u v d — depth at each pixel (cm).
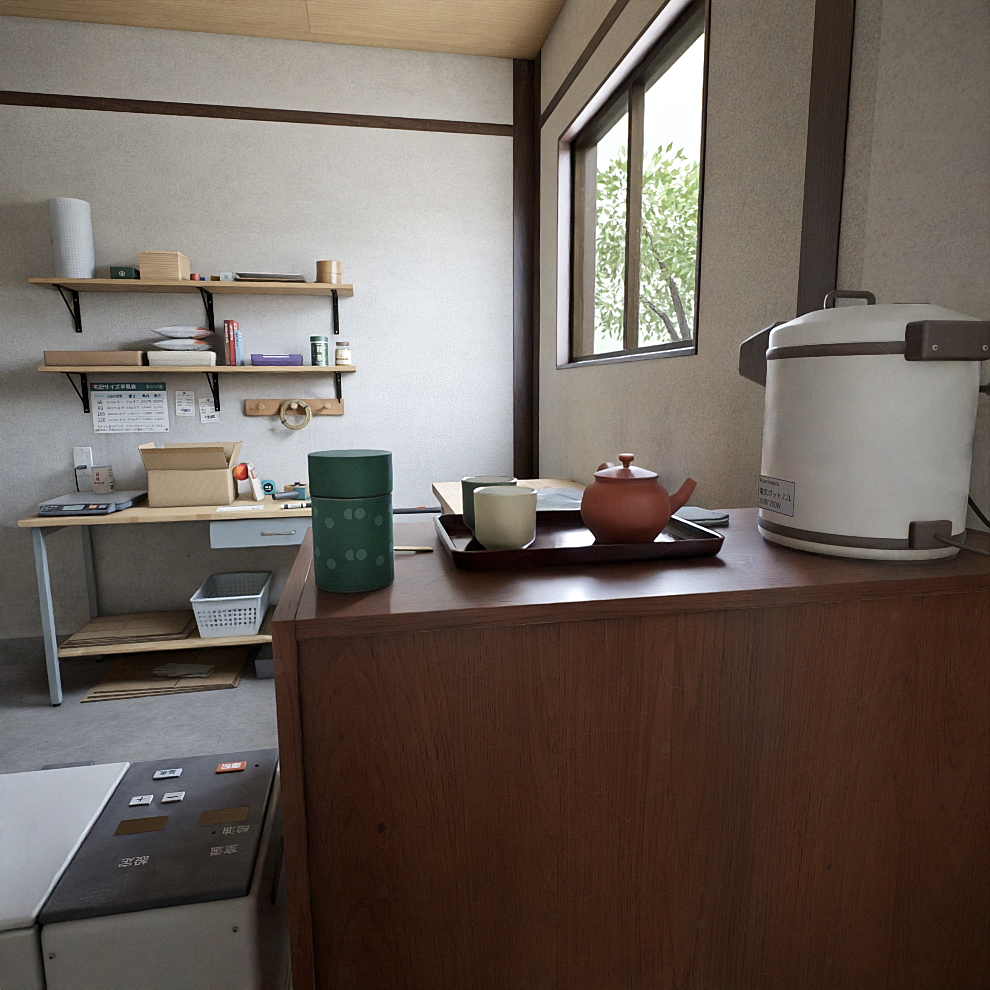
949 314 66.0
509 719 59.6
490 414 315.0
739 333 144.1
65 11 254.8
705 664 62.5
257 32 270.6
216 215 281.0
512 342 311.9
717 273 152.1
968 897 72.8
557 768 61.2
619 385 212.1
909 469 67.1
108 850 69.7
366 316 298.2
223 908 64.1
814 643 64.3
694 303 161.7
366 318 298.3
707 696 63.0
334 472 58.7
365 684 56.7
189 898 63.5
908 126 98.5
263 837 73.7
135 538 294.1
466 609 56.1
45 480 283.9
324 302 294.0
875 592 63.3
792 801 66.6
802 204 122.4
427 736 58.4
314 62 279.3
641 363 194.9
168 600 300.5
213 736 230.3
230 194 280.8
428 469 313.5
